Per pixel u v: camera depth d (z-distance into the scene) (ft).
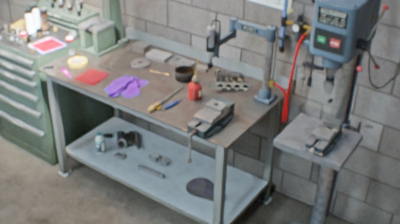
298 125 8.939
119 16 12.302
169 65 11.636
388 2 9.040
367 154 10.638
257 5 10.678
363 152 10.675
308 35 10.286
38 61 11.663
